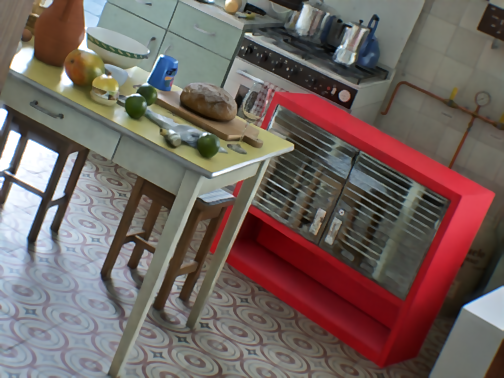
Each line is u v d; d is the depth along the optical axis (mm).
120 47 4338
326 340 4673
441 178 4579
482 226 5367
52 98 3755
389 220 4611
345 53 5330
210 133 3612
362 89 5250
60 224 4686
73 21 3911
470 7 5582
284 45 5443
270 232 5279
